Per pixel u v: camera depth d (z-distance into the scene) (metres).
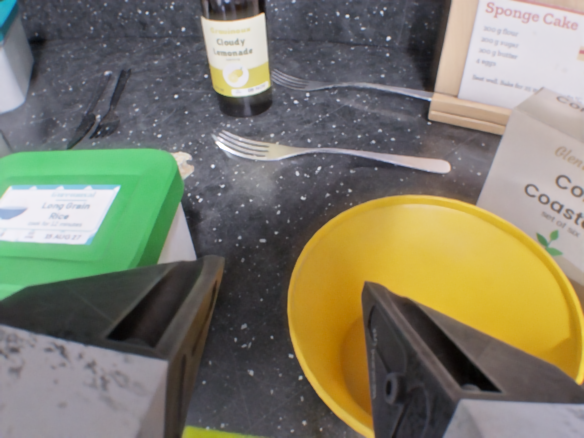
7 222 0.149
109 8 0.552
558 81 0.339
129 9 0.548
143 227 0.140
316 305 0.192
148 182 0.158
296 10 0.499
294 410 0.198
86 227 0.145
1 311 0.053
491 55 0.353
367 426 0.129
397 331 0.081
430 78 0.441
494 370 0.066
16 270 0.128
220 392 0.206
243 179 0.327
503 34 0.340
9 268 0.129
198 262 0.103
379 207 0.208
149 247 0.140
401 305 0.101
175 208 0.165
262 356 0.220
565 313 0.161
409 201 0.208
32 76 0.511
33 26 0.601
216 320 0.237
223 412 0.198
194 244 0.280
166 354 0.053
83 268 0.128
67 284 0.069
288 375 0.211
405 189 0.311
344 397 0.171
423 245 0.218
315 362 0.163
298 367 0.214
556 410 0.051
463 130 0.366
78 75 0.496
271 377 0.211
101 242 0.140
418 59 0.478
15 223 0.149
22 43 0.486
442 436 0.054
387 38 0.498
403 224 0.214
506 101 0.366
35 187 0.164
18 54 0.456
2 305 0.055
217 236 0.284
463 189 0.308
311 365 0.152
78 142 0.380
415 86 0.428
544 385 0.062
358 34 0.503
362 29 0.497
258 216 0.296
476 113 0.352
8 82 0.416
